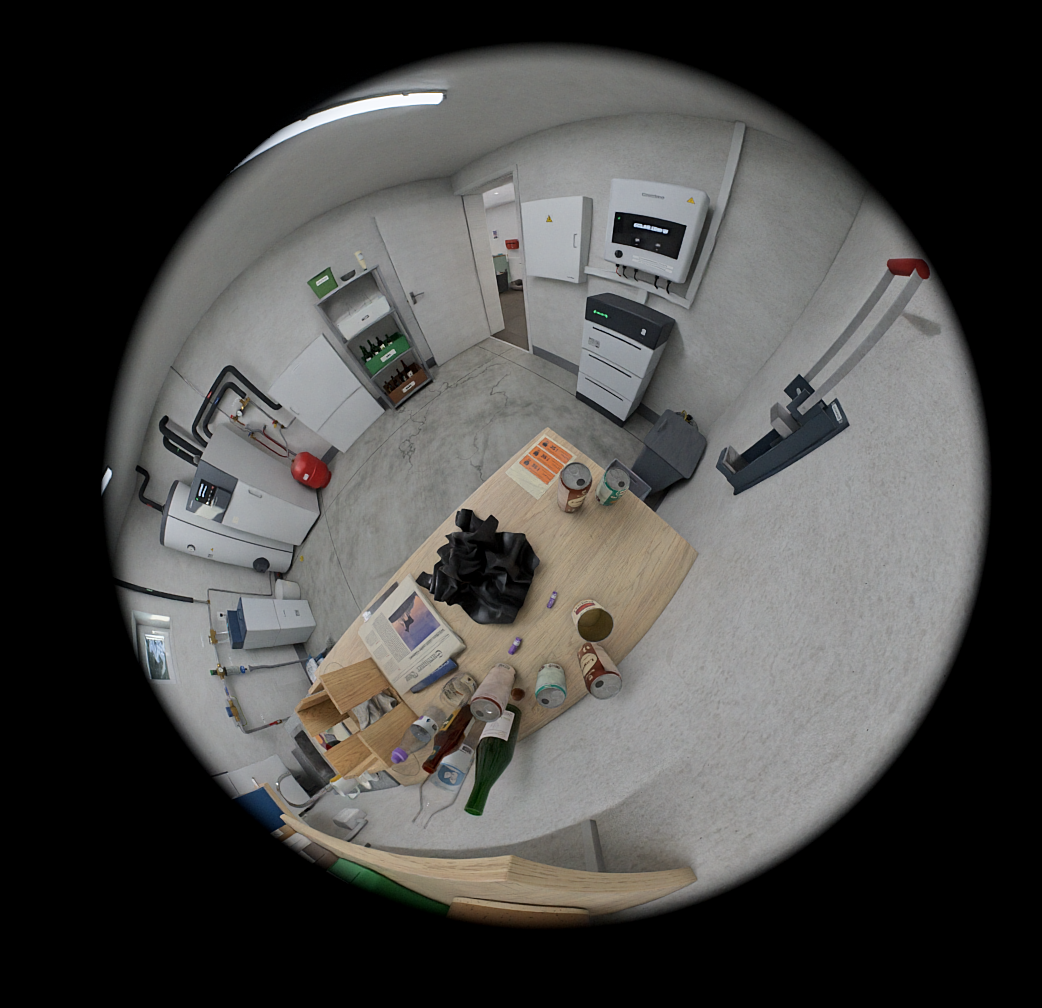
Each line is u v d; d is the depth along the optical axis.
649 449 1.031
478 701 0.215
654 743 0.112
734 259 0.332
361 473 1.616
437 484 1.539
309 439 1.321
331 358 1.014
